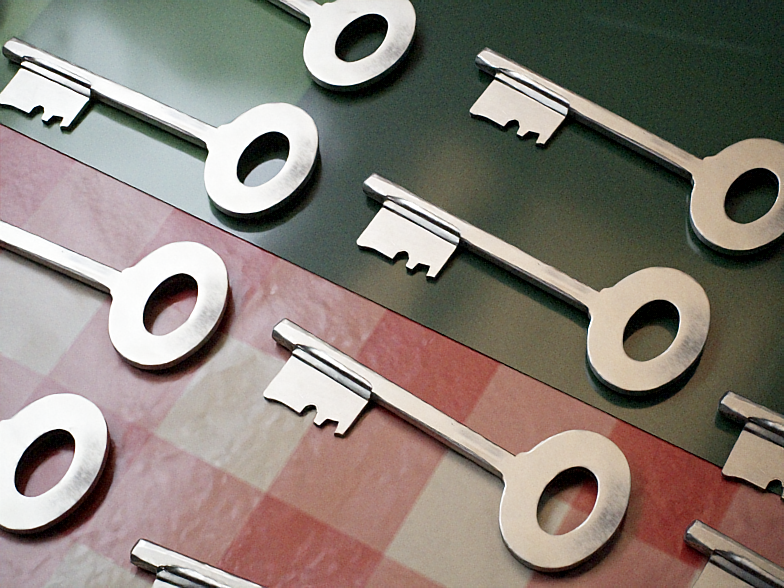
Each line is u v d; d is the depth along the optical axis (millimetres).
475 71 431
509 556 359
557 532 361
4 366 387
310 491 368
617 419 376
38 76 430
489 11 441
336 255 401
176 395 382
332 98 427
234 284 398
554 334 388
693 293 385
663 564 357
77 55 437
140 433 377
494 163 415
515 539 356
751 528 361
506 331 388
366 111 424
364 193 407
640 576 355
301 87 429
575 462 364
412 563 358
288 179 407
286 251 402
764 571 350
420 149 417
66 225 409
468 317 391
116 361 387
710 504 364
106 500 368
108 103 424
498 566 358
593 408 378
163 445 375
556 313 391
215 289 391
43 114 427
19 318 394
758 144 408
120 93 423
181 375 385
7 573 360
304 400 378
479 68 428
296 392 380
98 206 411
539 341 387
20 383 385
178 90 430
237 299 396
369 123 422
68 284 399
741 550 352
